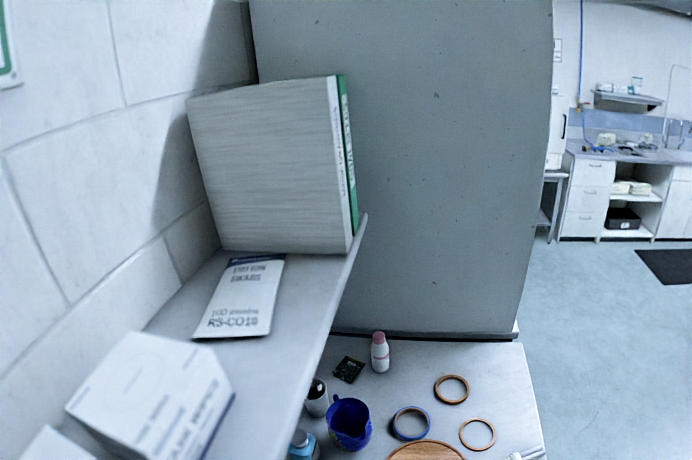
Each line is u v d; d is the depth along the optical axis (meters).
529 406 0.704
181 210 0.533
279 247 0.595
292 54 0.681
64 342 0.297
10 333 0.227
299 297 0.480
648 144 2.409
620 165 2.920
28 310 0.254
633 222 2.678
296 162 0.509
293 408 0.314
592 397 1.440
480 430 0.673
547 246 2.838
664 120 2.562
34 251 0.267
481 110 0.666
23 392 0.228
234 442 0.276
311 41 0.661
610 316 1.939
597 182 2.479
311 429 0.725
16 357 0.229
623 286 2.181
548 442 1.285
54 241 0.295
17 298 0.241
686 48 2.139
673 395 1.263
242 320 0.419
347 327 1.048
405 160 0.754
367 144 0.753
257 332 0.405
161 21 0.432
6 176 0.229
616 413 1.308
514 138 0.678
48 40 0.250
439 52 0.626
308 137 0.486
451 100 0.669
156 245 0.473
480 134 0.691
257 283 0.484
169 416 0.223
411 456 0.619
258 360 0.374
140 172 0.435
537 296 2.263
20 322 0.241
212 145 0.521
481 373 0.823
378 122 0.724
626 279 2.246
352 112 0.723
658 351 1.564
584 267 2.481
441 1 0.573
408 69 0.655
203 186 0.593
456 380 0.816
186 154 0.539
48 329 0.277
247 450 0.268
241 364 0.369
